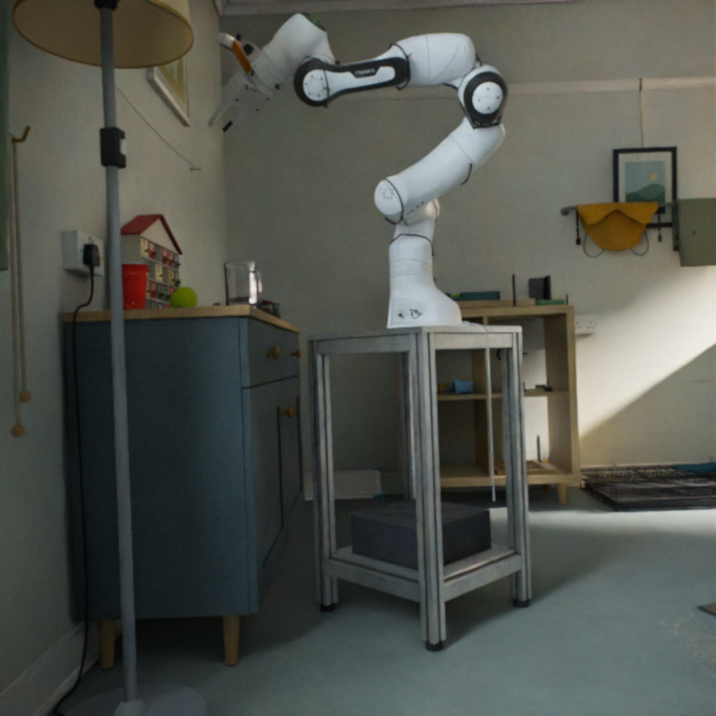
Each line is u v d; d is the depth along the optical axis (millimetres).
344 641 1605
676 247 3284
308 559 2278
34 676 1291
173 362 1472
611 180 3332
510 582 1788
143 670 1492
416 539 1637
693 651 1481
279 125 3348
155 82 2192
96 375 1474
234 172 3349
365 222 3342
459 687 1362
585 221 3241
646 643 1532
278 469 1928
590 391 3329
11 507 1261
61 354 1490
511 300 2988
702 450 3323
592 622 1662
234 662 1497
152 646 1618
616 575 2000
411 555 1650
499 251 3336
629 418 3327
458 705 1292
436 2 3321
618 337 3329
